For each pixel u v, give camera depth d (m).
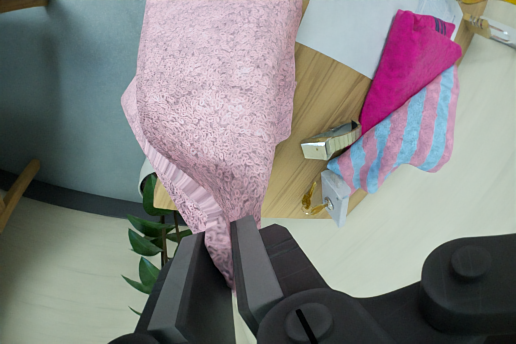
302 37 0.168
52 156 0.572
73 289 0.417
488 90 0.228
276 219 0.650
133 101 0.142
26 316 0.230
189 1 0.103
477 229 0.215
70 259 0.487
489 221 0.200
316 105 0.221
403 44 0.171
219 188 0.066
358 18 0.170
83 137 0.597
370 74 0.219
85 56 0.457
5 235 0.344
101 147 0.649
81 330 0.331
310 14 0.156
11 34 0.276
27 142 0.490
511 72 0.183
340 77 0.209
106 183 0.744
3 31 0.250
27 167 0.481
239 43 0.087
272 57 0.090
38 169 0.549
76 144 0.597
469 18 0.198
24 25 0.291
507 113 0.195
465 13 0.203
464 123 0.270
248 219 0.054
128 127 0.652
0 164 0.453
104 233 0.657
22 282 0.296
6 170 0.481
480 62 0.240
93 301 0.434
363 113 0.242
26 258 0.363
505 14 0.169
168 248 0.780
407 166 0.359
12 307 0.211
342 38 0.180
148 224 0.484
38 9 0.293
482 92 0.239
